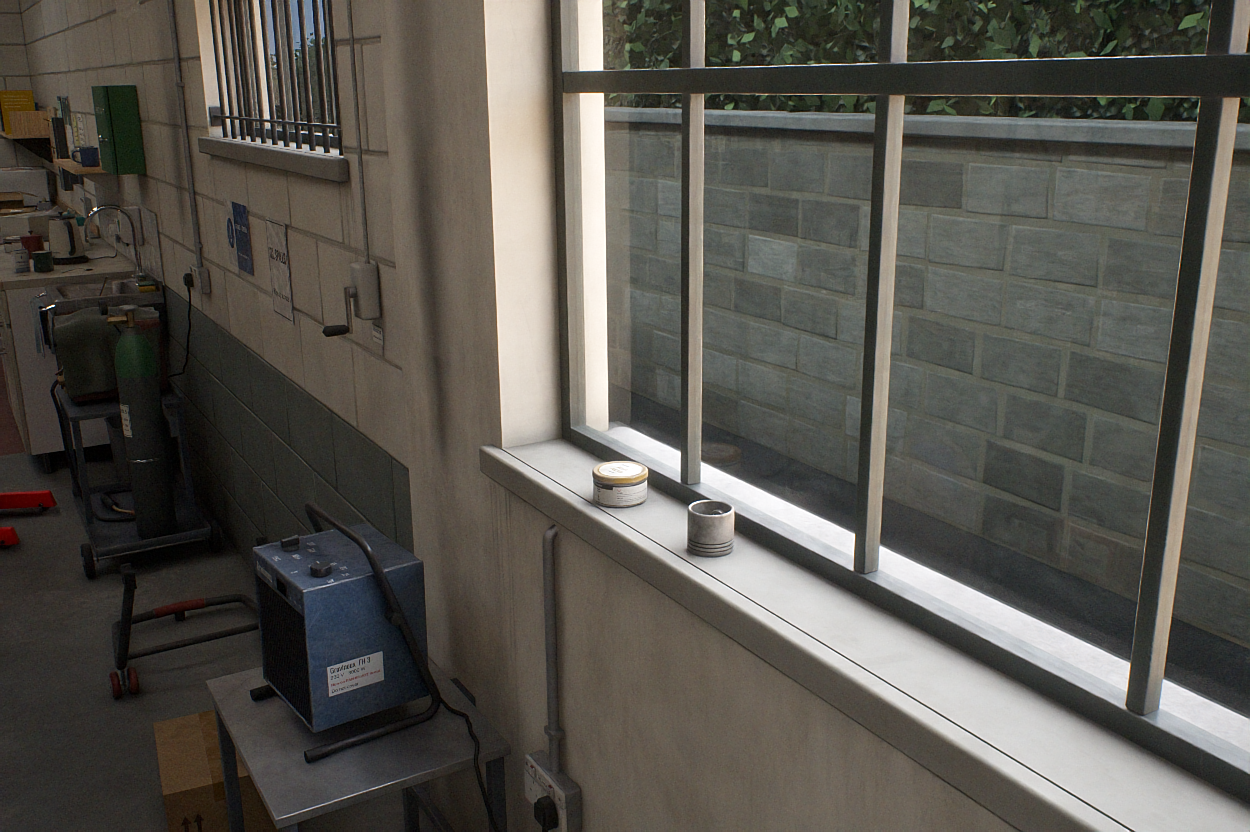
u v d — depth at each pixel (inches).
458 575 93.66
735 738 61.12
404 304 94.99
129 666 141.00
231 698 92.97
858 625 54.91
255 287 139.92
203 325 171.38
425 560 100.18
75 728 127.50
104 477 209.27
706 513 64.71
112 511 180.83
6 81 345.09
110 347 172.48
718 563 62.12
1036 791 42.04
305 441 129.76
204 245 161.89
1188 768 43.08
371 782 81.60
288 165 114.27
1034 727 46.14
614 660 71.91
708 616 59.35
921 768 48.79
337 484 121.54
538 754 83.08
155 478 166.73
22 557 174.04
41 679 138.13
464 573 92.40
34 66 332.25
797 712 55.92
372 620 85.35
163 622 152.47
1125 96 41.30
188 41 150.66
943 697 48.45
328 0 102.79
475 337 83.19
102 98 188.82
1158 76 40.03
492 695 91.13
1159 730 43.93
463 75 78.15
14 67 345.33
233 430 163.94
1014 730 45.95
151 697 133.80
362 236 101.72
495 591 87.26
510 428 81.99
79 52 243.99
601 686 74.05
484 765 95.14
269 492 149.83
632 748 71.61
